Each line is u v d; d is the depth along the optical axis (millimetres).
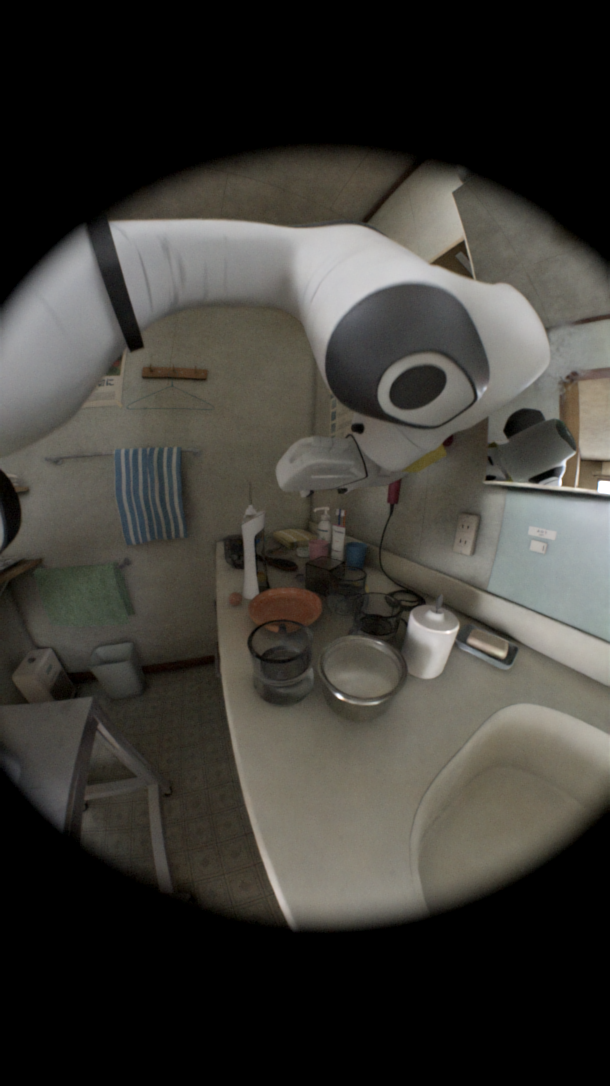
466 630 364
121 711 649
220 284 87
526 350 77
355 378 91
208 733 681
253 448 973
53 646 625
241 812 403
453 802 153
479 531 406
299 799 123
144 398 678
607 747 90
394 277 53
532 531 298
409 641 282
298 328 895
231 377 831
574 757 118
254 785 131
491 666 271
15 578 497
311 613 435
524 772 159
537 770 148
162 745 570
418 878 52
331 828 98
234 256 73
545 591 278
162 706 750
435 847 106
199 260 67
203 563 981
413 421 119
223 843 293
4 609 426
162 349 647
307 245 76
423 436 166
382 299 58
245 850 286
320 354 91
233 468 952
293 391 987
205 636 1058
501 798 141
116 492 655
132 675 736
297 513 1166
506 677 243
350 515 858
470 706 210
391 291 56
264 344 849
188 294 85
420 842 110
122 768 418
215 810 391
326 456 216
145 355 620
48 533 577
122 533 698
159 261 55
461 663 289
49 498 556
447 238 254
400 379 87
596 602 199
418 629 265
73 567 611
